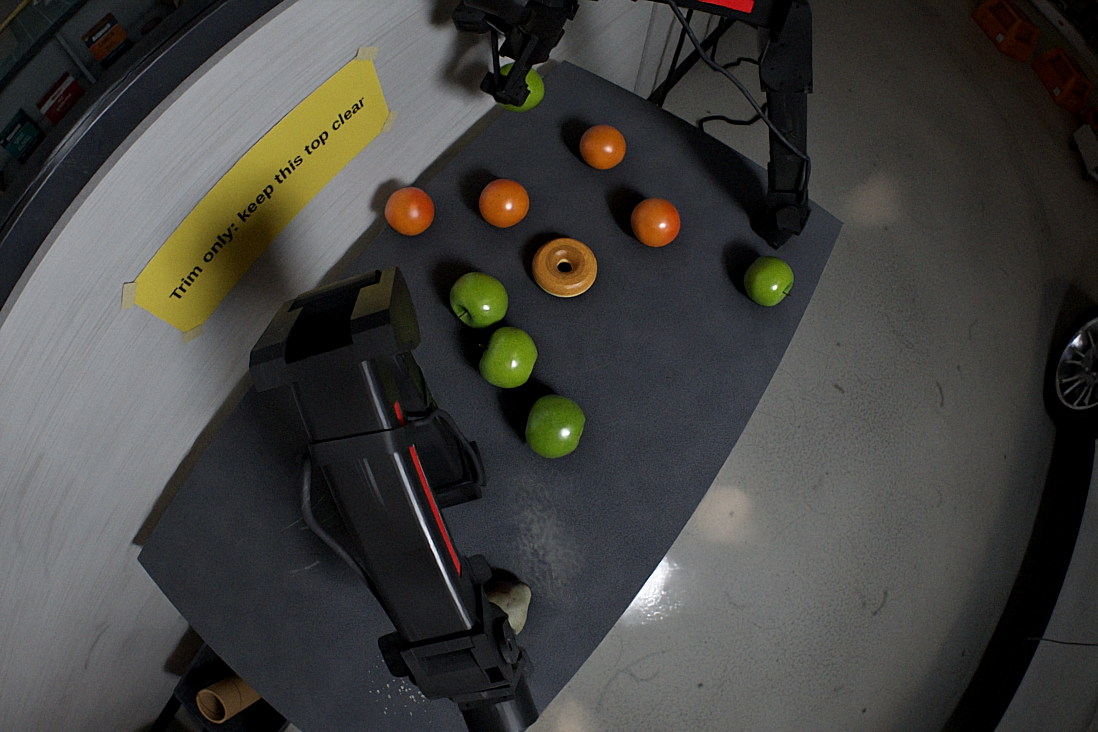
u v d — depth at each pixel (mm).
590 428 655
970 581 1217
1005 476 1341
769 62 422
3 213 266
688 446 648
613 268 730
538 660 554
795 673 1160
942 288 1593
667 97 1831
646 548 604
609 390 671
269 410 651
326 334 298
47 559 417
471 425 653
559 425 583
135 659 727
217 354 626
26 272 295
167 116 355
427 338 690
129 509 574
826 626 1207
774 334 702
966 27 2401
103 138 315
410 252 733
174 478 657
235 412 648
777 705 1126
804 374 1470
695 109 1815
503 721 311
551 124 818
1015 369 1486
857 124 1853
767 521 1323
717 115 1810
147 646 762
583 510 620
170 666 904
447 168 784
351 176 675
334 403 250
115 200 352
